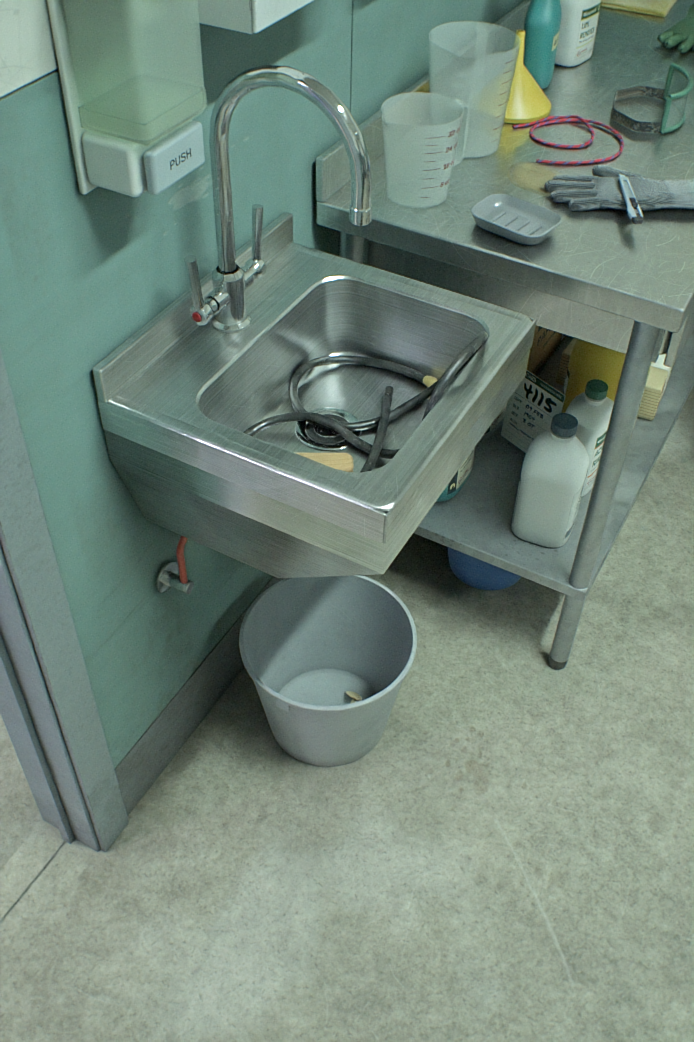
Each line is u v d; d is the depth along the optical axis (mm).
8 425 1108
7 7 912
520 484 1836
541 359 2250
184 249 1306
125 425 1254
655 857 1727
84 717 1487
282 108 1389
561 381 2235
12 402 1100
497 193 1531
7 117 962
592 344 1955
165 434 1224
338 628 1923
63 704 1421
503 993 1563
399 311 1447
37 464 1198
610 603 2126
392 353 1494
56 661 1366
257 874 1695
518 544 1902
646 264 1442
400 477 1159
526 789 1816
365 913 1651
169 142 1041
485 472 2040
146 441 1253
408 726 1906
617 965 1595
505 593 2140
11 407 1102
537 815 1780
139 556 1487
